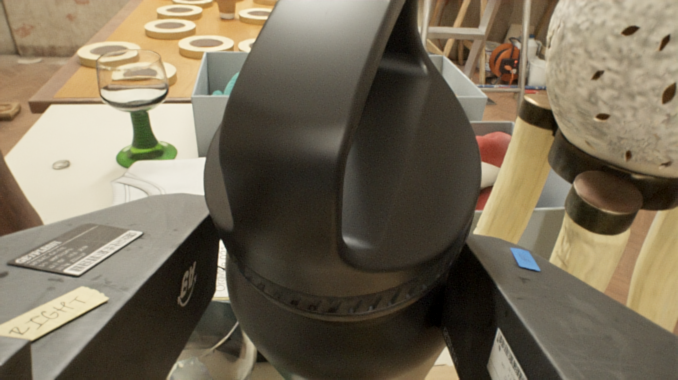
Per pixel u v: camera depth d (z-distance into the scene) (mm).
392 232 79
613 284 1630
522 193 341
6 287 59
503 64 3140
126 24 1282
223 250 423
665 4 192
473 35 1752
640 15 199
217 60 814
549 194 557
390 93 94
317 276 75
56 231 78
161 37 1183
